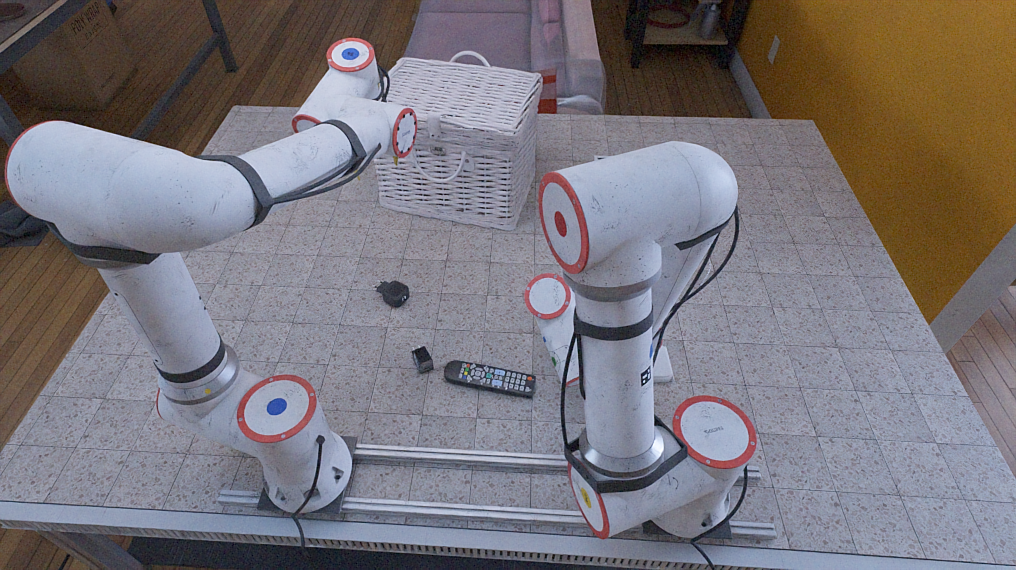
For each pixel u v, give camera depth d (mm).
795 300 1344
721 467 825
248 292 1381
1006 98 1565
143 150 627
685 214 647
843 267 1413
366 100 956
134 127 3204
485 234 1507
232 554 1466
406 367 1233
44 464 1097
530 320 1314
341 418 1153
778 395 1177
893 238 2005
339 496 1021
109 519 1030
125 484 1069
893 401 1165
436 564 1444
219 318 1329
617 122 1849
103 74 3308
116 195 602
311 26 4026
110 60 3368
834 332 1282
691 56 3672
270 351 1265
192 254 1470
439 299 1359
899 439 1110
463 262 1440
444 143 1371
